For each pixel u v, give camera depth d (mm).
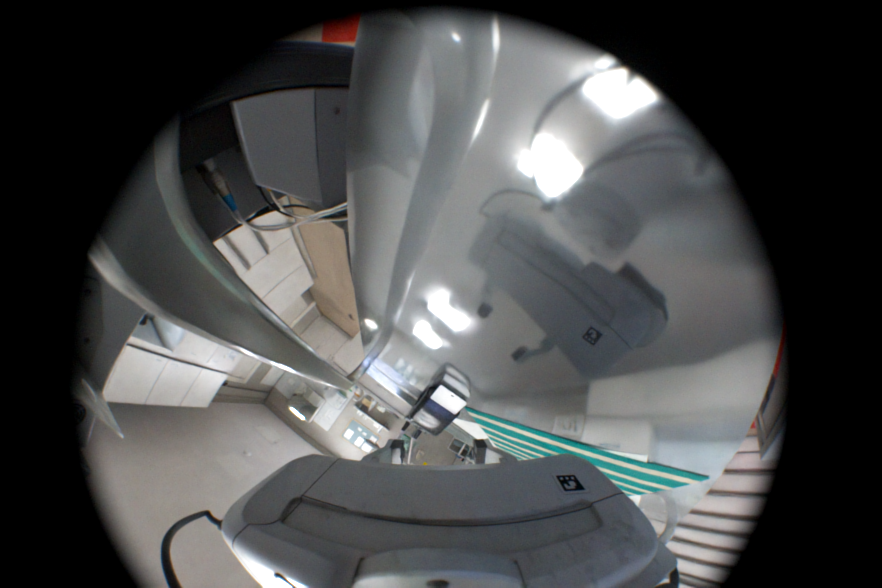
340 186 161
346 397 3523
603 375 63
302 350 92
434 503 62
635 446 78
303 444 2789
